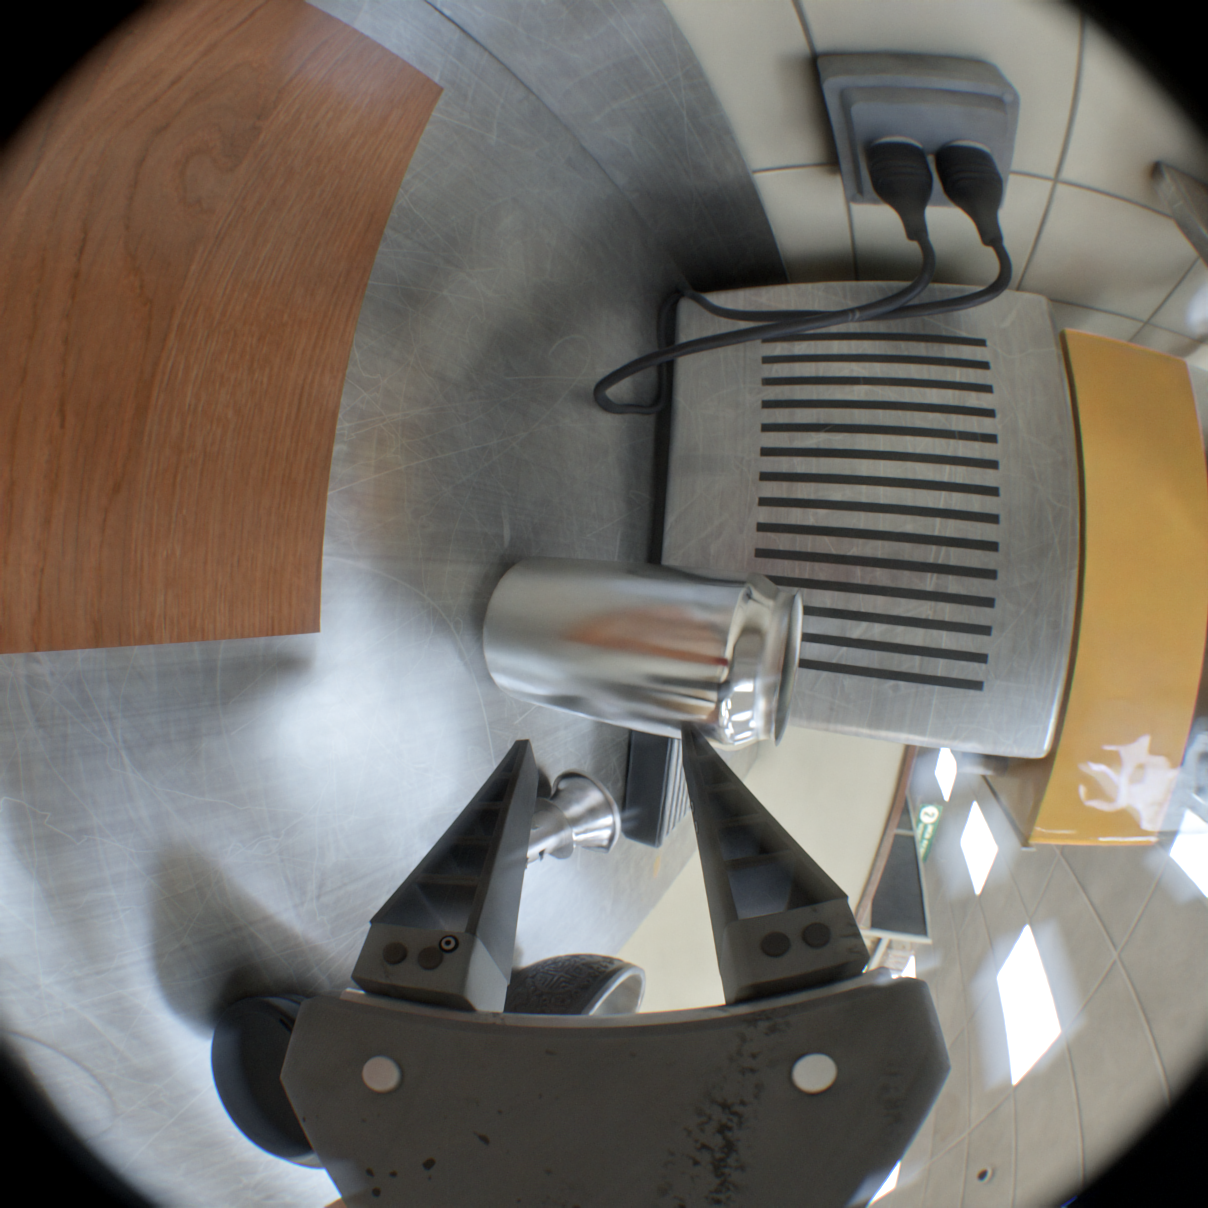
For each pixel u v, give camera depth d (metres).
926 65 0.081
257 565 0.107
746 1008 0.052
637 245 0.274
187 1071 0.057
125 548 0.073
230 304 0.083
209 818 0.094
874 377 0.237
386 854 0.154
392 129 0.103
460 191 0.142
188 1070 0.058
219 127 0.053
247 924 0.099
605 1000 0.243
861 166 0.155
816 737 0.852
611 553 0.287
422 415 0.154
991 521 0.208
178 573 0.087
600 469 0.266
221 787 0.099
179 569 0.087
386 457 0.144
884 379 0.234
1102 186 0.090
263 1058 0.069
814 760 0.853
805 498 0.264
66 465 0.055
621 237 0.255
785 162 0.198
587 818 0.220
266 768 0.113
